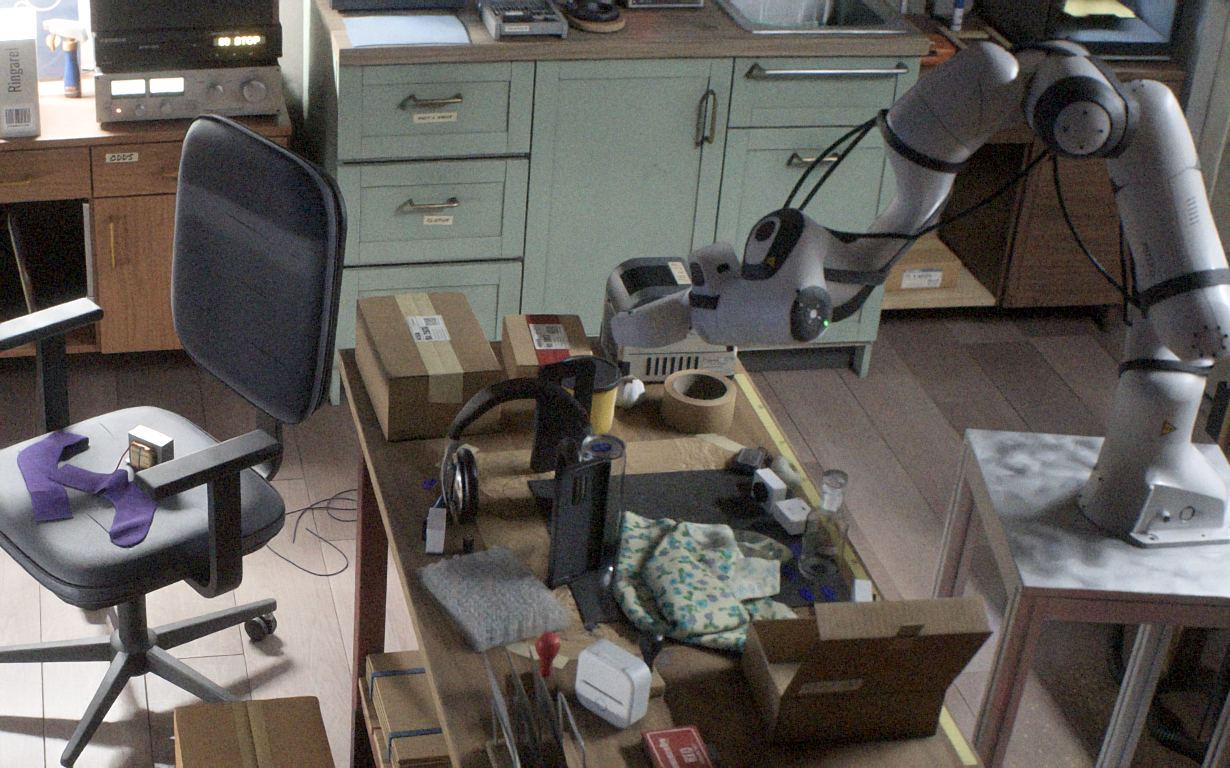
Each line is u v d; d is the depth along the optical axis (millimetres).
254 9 4094
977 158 4729
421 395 2700
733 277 2457
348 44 4000
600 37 4043
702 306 2451
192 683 3512
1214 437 3430
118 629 3562
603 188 4246
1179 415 2396
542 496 2616
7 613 3864
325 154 4311
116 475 3354
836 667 2083
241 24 4111
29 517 3287
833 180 4284
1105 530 2505
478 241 4286
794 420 4446
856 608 2033
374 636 3184
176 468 3058
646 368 2847
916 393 4550
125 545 3212
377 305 2851
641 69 4086
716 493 2619
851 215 4339
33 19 4142
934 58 4318
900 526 4084
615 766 2168
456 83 4073
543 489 2630
